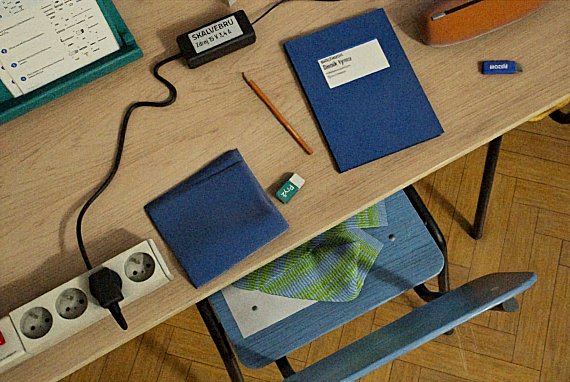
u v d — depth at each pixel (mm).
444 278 1426
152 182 1049
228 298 1270
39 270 1015
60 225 1033
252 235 998
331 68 1085
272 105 1073
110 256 1019
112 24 1074
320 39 1100
